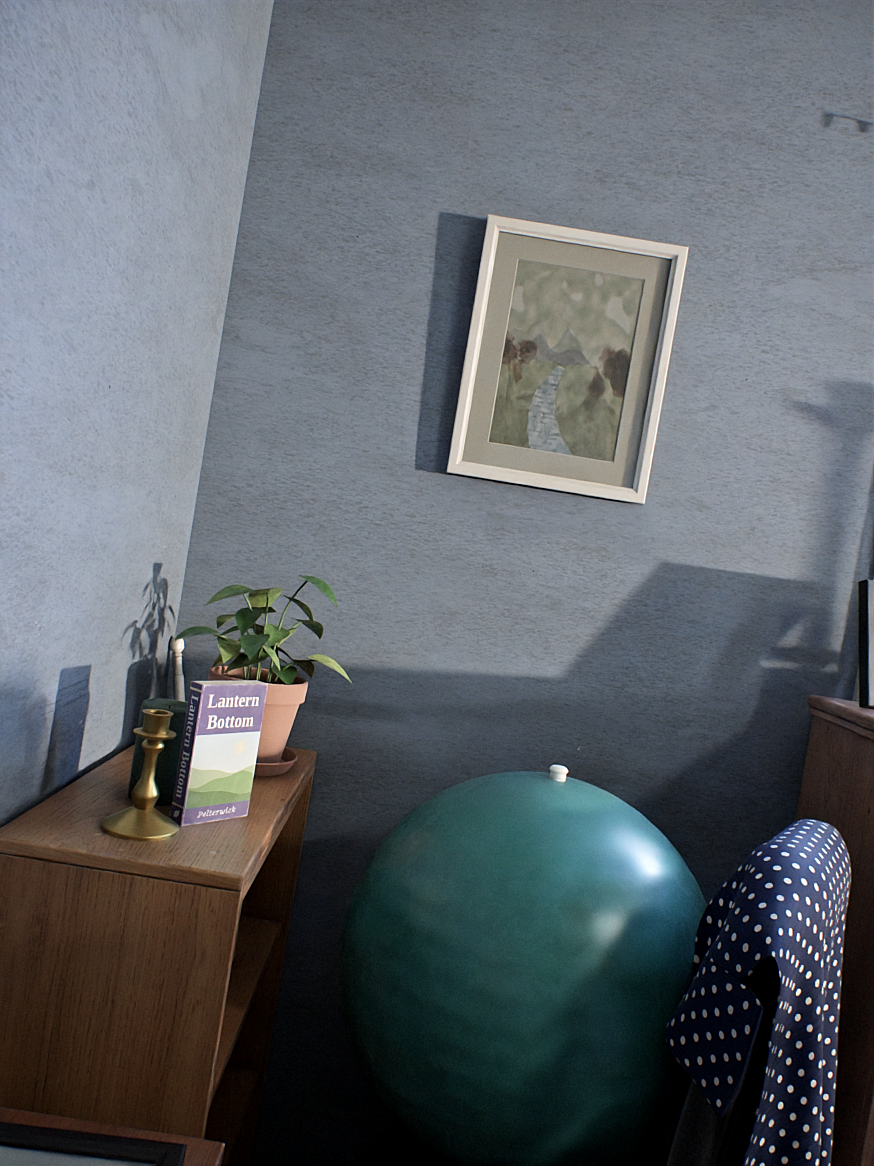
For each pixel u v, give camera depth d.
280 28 1.701
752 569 1.727
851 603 1.728
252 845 1.128
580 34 1.702
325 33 1.701
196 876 1.024
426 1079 1.160
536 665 1.730
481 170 1.708
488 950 1.144
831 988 1.259
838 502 1.724
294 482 1.721
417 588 1.727
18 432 0.974
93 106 1.027
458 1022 1.135
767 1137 1.063
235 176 1.635
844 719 1.545
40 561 1.081
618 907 1.176
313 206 1.709
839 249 1.712
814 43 1.703
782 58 1.703
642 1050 1.137
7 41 0.832
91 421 1.166
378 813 1.737
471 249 1.711
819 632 1.730
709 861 1.740
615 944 1.151
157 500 1.489
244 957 1.510
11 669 1.051
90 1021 1.028
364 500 1.722
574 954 1.137
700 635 1.729
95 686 1.339
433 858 1.245
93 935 1.025
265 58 1.702
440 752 1.734
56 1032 1.028
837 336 1.716
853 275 1.713
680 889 1.257
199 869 1.025
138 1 1.101
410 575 1.726
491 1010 1.125
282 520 1.723
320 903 1.741
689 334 1.716
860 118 1.706
